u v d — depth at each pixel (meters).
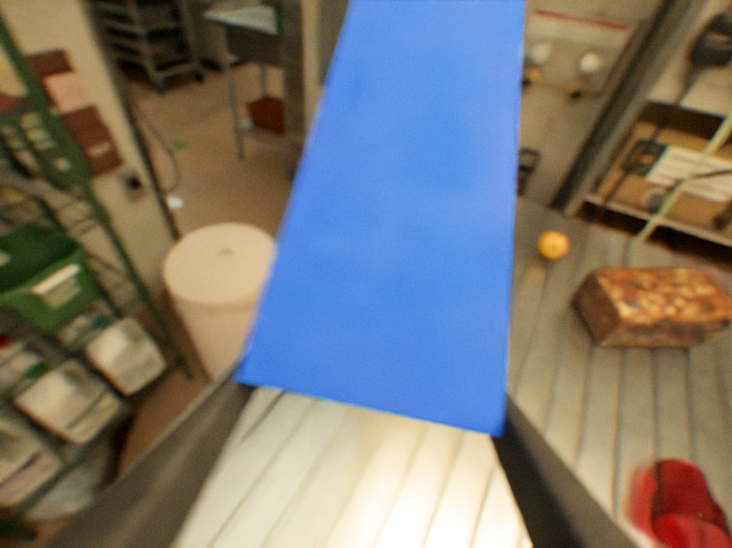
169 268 1.028
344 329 0.099
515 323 0.715
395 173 0.118
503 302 0.100
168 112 3.078
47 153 0.949
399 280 0.104
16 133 0.626
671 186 0.941
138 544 0.057
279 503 0.468
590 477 0.522
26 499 0.993
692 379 0.656
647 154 0.968
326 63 1.722
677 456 0.554
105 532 0.054
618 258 0.889
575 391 0.619
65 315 0.900
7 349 0.976
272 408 0.567
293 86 1.921
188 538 0.435
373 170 0.118
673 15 1.095
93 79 1.020
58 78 0.919
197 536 0.437
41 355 1.102
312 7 1.621
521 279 0.809
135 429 1.256
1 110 0.631
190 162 2.534
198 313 1.013
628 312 0.628
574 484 0.068
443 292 0.102
